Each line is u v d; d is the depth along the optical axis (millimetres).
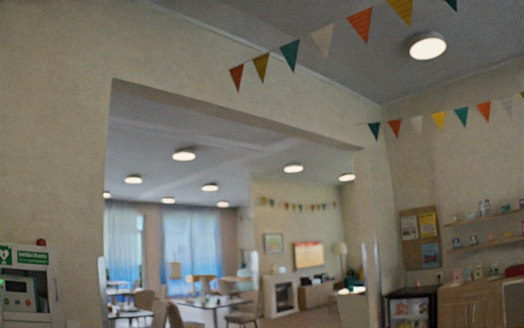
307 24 2830
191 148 6025
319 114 3542
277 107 3112
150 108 4281
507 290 786
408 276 3959
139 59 2251
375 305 3646
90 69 1987
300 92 3406
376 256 3752
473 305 2834
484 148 3433
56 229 1654
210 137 5530
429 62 3444
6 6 1606
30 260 1352
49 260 1421
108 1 2155
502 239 3110
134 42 2249
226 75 2775
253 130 5343
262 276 7585
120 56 2153
